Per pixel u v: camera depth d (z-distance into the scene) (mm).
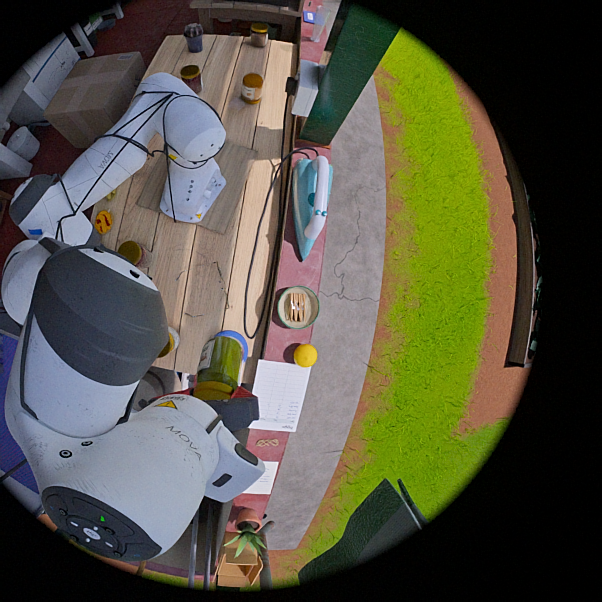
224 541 648
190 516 121
